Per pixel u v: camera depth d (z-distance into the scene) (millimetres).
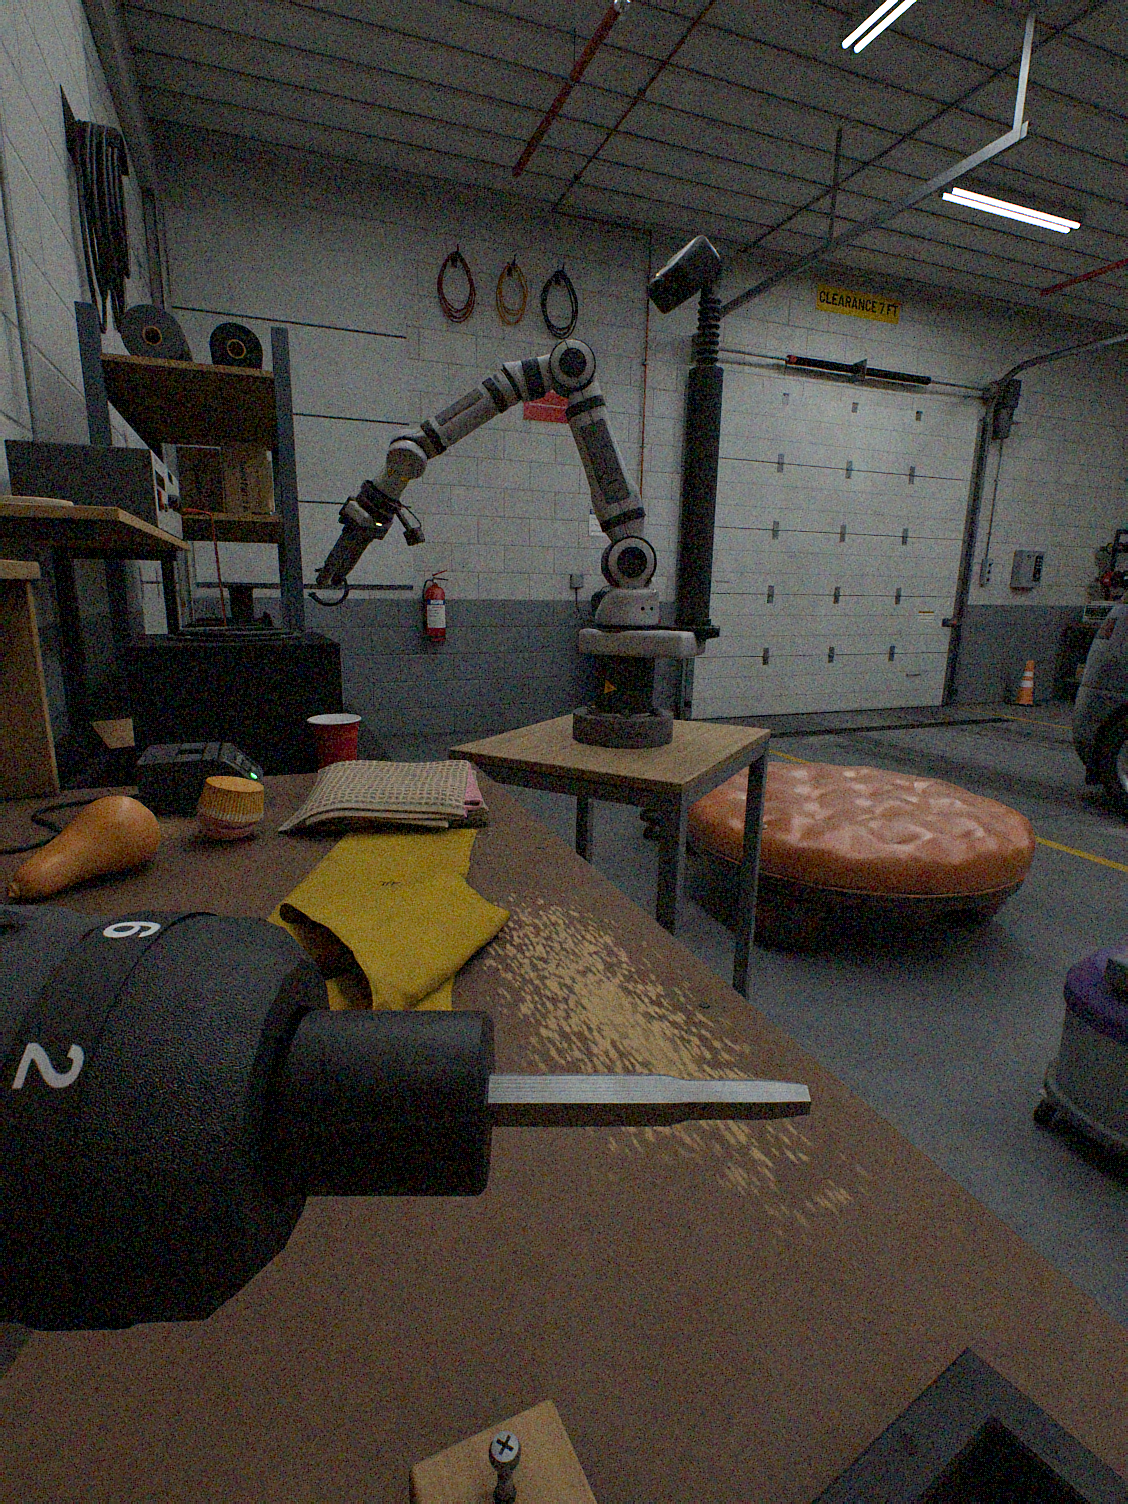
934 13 3361
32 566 808
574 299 5307
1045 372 7119
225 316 4616
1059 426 7332
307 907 507
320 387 4893
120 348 3180
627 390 5665
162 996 85
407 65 3760
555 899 607
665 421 5830
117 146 2141
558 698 6008
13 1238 75
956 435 6811
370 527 1172
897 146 4326
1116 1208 1366
